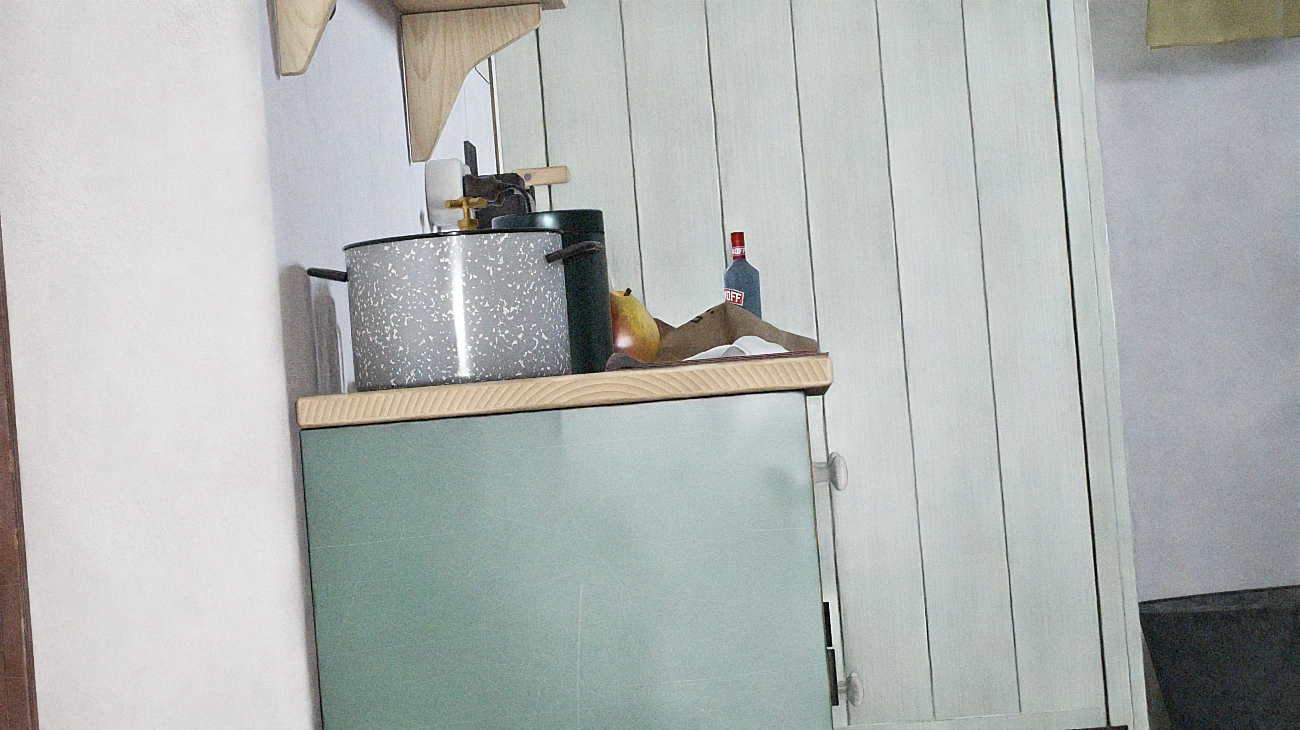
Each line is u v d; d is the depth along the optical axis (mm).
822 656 2808
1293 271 6353
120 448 2804
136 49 2811
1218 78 6369
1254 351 6354
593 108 5128
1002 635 5076
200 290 2804
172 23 2810
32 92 2815
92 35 2814
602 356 3123
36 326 2811
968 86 5109
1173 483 6357
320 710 2857
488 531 2826
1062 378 5080
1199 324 6361
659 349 3229
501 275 2864
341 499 2833
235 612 2796
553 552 2823
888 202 5100
